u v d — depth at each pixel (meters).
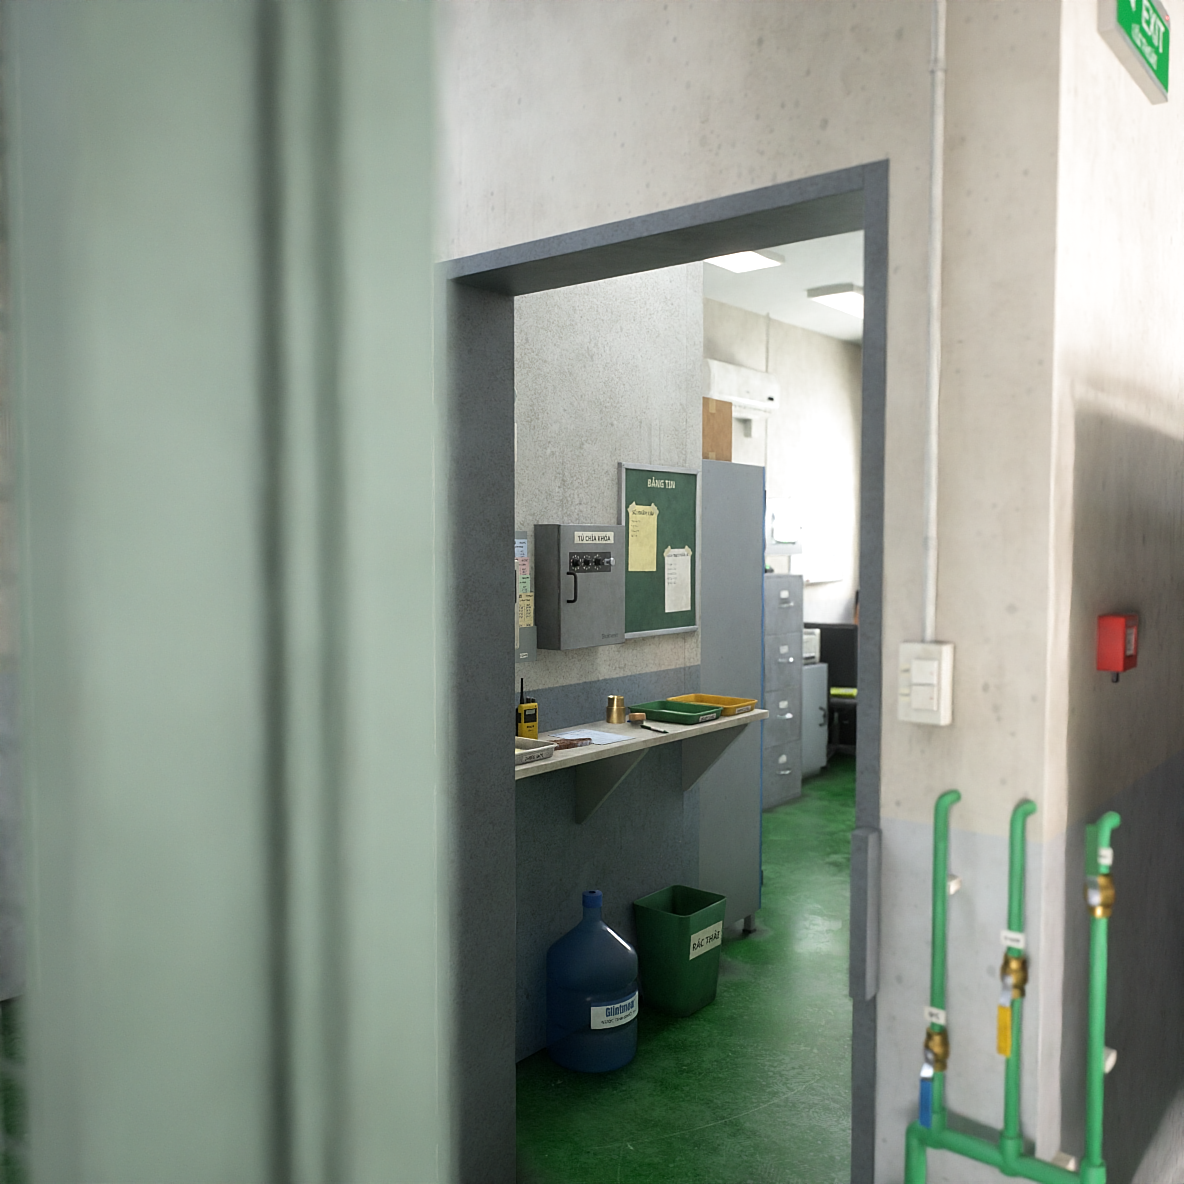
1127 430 1.854
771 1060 3.182
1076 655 1.663
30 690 0.353
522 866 3.157
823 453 7.896
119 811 0.339
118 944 0.340
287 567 0.398
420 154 0.425
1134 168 1.834
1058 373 1.548
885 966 1.726
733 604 4.020
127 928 0.342
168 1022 0.354
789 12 1.772
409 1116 0.437
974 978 1.636
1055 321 1.530
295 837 0.405
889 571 1.698
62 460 0.334
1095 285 1.678
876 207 1.686
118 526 0.336
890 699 1.705
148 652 0.345
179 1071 0.358
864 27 1.691
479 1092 2.447
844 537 8.198
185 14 0.348
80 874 0.336
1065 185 1.546
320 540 0.409
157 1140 0.353
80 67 0.323
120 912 0.340
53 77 0.328
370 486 0.411
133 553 0.340
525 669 3.140
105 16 0.328
